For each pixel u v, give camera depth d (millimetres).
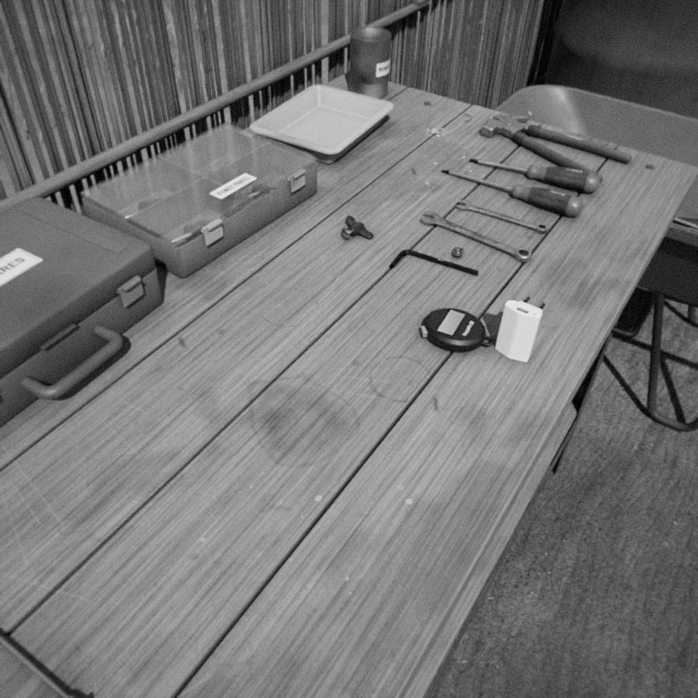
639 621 1368
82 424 678
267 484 631
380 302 832
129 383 721
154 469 640
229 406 701
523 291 855
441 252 914
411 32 1615
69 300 688
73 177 924
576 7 2087
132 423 680
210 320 799
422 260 899
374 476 641
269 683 501
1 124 837
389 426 689
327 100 1229
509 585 1418
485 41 2006
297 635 528
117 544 581
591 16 2040
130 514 605
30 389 667
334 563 574
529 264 899
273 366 745
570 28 2135
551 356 769
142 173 965
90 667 506
